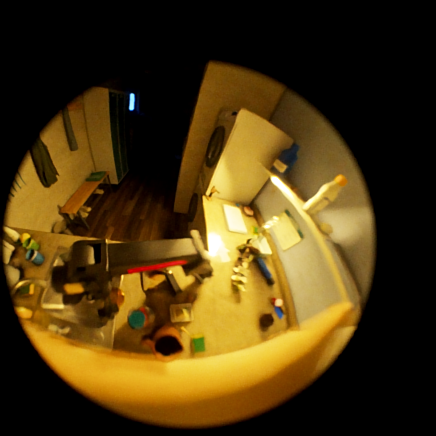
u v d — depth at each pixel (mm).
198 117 911
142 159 3236
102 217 1744
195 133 1070
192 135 1091
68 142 889
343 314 69
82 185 1454
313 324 70
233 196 1178
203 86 622
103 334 389
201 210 1314
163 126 7024
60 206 1142
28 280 185
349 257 329
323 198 366
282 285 744
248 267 787
